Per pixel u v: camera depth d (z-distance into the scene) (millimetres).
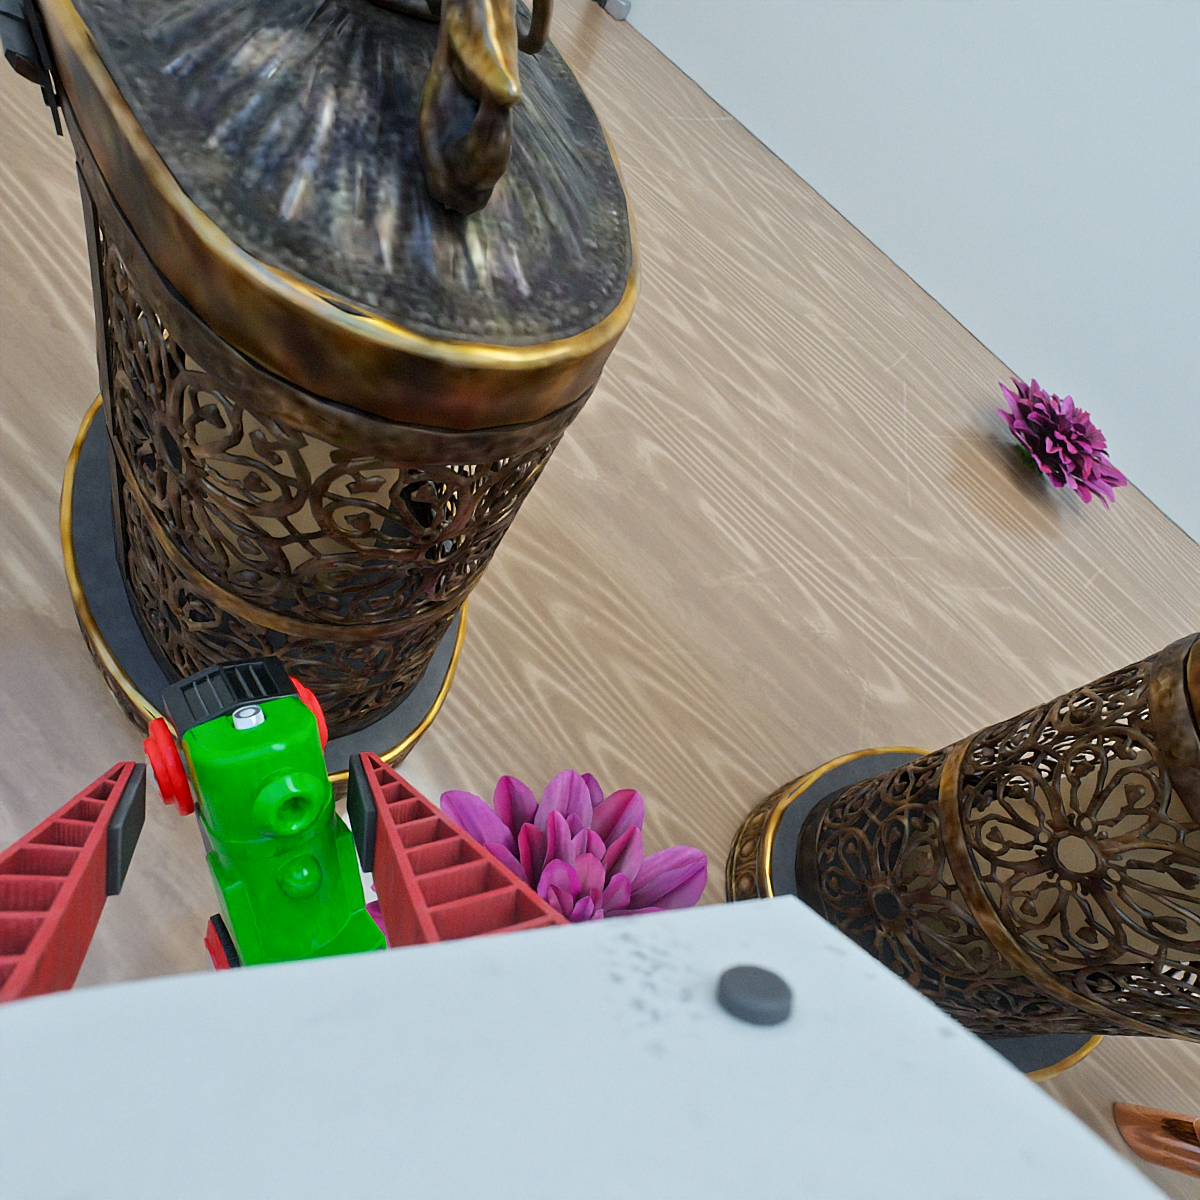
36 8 153
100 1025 53
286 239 130
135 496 211
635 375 528
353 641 219
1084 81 655
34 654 288
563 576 413
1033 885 304
